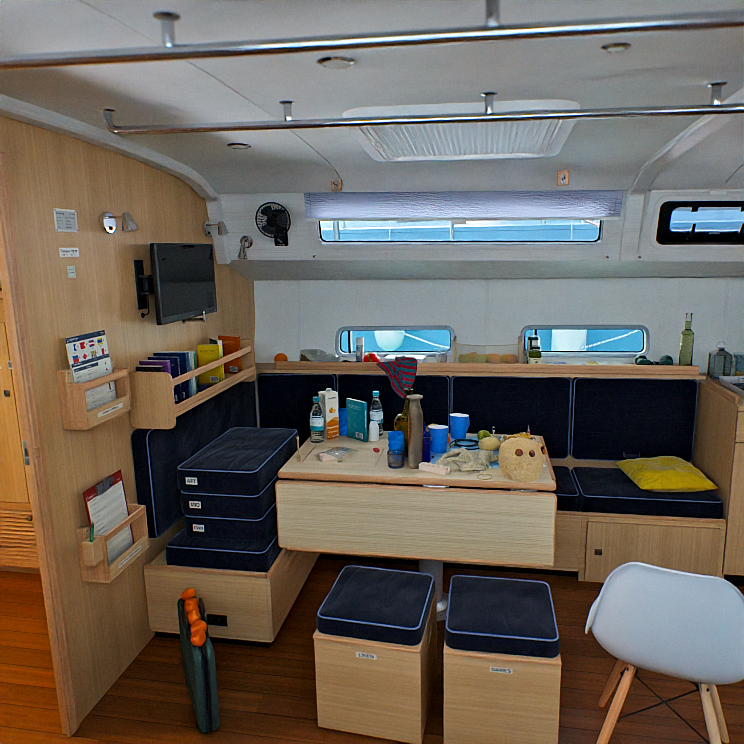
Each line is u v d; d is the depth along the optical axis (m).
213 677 2.053
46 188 1.978
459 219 3.013
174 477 2.665
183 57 1.105
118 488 2.327
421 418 2.468
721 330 3.445
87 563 2.099
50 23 1.142
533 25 0.989
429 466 2.462
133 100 1.761
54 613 2.027
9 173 1.824
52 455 2.022
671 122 1.984
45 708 2.254
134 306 2.486
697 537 2.859
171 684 2.364
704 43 1.271
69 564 2.113
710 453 3.059
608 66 1.431
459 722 1.998
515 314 3.634
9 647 2.611
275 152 2.488
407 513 2.407
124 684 2.370
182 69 1.460
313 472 2.493
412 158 2.470
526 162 2.603
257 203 3.115
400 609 2.061
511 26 0.995
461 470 2.465
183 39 1.237
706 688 1.757
